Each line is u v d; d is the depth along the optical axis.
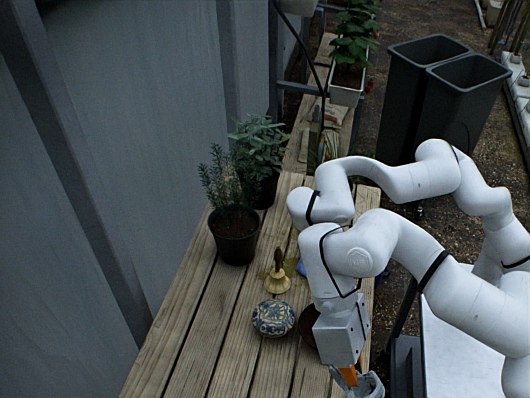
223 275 1.330
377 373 2.097
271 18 1.981
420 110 2.539
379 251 0.600
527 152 3.547
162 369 1.110
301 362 1.184
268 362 1.169
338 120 3.118
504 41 5.166
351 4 2.477
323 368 1.182
